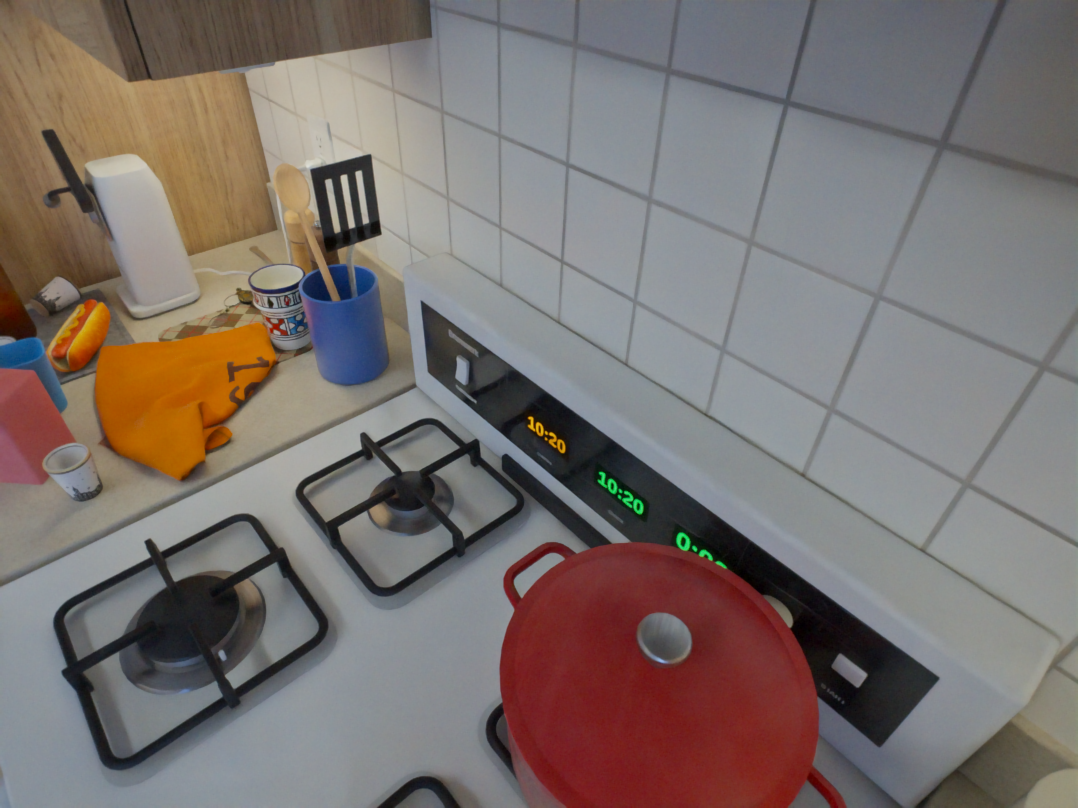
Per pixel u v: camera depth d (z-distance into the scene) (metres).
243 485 0.832
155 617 0.660
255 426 0.910
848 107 0.434
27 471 0.800
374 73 0.856
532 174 0.702
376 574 0.734
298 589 0.699
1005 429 0.444
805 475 0.591
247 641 0.666
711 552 0.611
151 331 1.080
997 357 0.429
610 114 0.588
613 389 0.672
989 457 0.460
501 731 0.607
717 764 0.433
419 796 0.564
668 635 0.464
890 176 0.433
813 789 0.576
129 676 0.636
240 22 0.605
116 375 0.968
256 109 1.213
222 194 1.265
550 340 0.736
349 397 0.962
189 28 0.581
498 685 0.641
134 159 1.031
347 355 0.946
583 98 0.604
